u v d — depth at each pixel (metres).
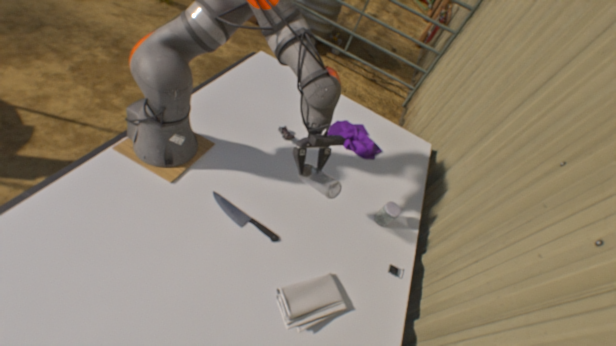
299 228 1.145
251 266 0.987
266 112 1.532
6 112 1.936
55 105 2.090
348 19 5.201
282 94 1.682
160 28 0.872
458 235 1.125
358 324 0.979
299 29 0.828
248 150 1.320
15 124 1.902
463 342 0.862
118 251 0.885
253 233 1.067
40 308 0.746
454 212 1.303
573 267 0.649
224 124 1.376
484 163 1.223
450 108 2.034
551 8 1.485
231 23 0.803
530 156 1.019
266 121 1.486
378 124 1.808
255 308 0.907
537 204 0.879
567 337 0.618
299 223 1.159
